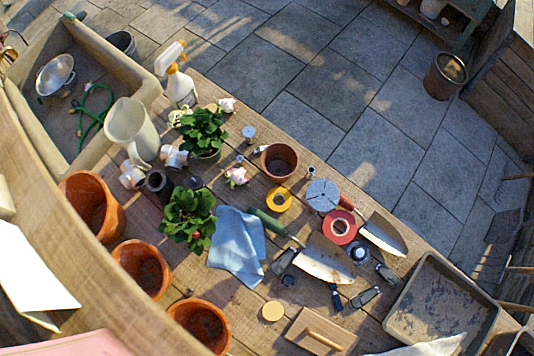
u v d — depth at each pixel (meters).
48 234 0.293
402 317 0.665
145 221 0.753
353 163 1.737
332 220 0.734
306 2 2.174
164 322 0.267
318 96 1.879
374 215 0.739
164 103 0.863
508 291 1.301
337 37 2.047
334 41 2.033
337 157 1.749
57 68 1.192
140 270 0.705
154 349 0.257
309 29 2.070
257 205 0.767
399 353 0.601
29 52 1.084
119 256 0.617
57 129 1.155
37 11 2.365
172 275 0.709
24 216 0.299
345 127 1.811
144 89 0.952
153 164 0.803
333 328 0.653
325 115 1.836
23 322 0.307
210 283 0.705
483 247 1.554
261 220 0.726
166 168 0.799
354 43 2.031
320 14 2.127
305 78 1.924
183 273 0.712
